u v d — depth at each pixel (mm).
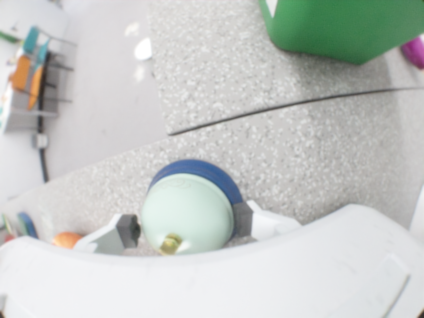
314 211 109
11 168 729
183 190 85
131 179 127
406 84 77
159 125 1068
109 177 130
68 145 1217
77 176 138
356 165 101
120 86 1095
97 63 1122
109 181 131
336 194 106
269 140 111
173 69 117
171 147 121
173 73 117
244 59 109
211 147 117
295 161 109
